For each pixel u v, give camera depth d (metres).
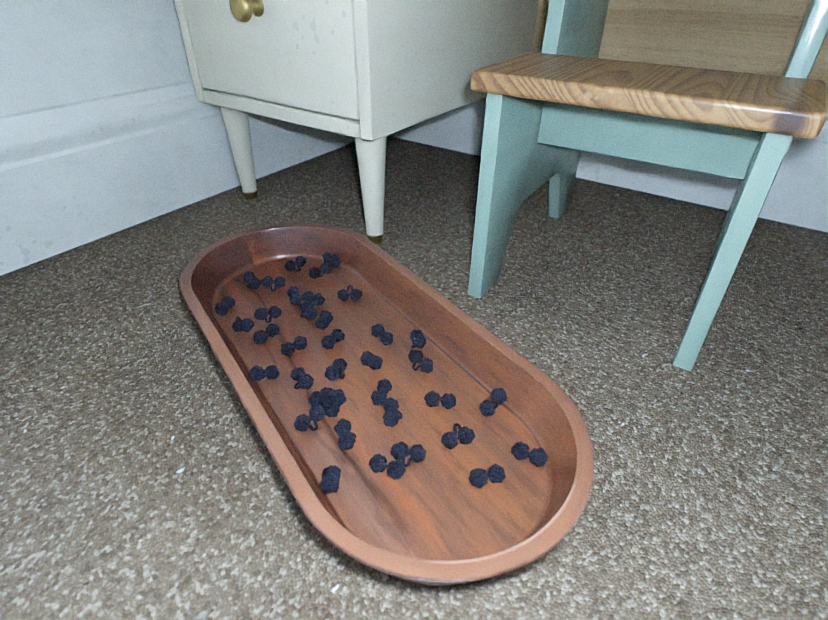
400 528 0.314
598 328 0.537
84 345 0.510
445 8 0.600
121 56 0.664
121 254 0.664
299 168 0.931
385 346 0.459
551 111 0.548
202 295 0.498
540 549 0.267
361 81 0.542
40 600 0.309
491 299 0.581
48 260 0.650
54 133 0.614
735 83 0.411
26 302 0.572
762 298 0.585
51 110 0.614
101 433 0.417
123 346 0.509
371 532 0.312
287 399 0.404
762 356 0.501
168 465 0.391
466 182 0.878
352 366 0.437
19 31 0.570
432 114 0.653
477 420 0.387
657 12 0.705
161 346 0.509
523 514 0.322
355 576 0.322
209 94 0.701
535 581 0.320
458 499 0.331
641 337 0.525
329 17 0.527
